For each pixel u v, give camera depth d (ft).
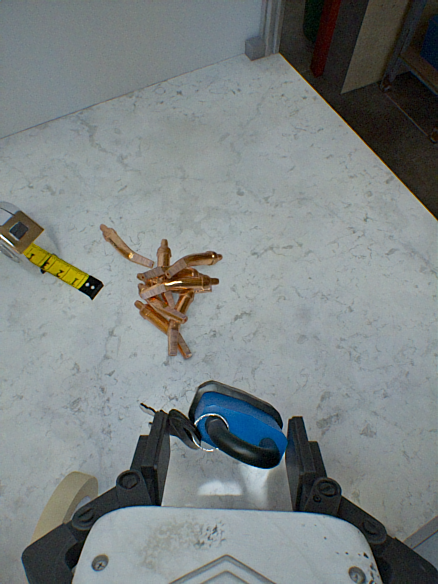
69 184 2.054
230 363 1.630
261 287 1.777
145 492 0.559
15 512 1.406
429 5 5.661
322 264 1.822
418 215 1.932
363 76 6.321
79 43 1.992
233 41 2.388
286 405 1.553
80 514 0.539
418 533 0.575
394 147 5.916
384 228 1.902
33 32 1.855
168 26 2.132
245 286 1.781
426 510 1.385
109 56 2.118
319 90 6.485
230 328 1.696
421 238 1.874
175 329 1.605
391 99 6.378
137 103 2.309
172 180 2.052
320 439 1.496
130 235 1.910
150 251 1.869
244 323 1.705
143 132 2.206
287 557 0.426
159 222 1.939
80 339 1.686
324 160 2.094
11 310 1.750
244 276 1.803
